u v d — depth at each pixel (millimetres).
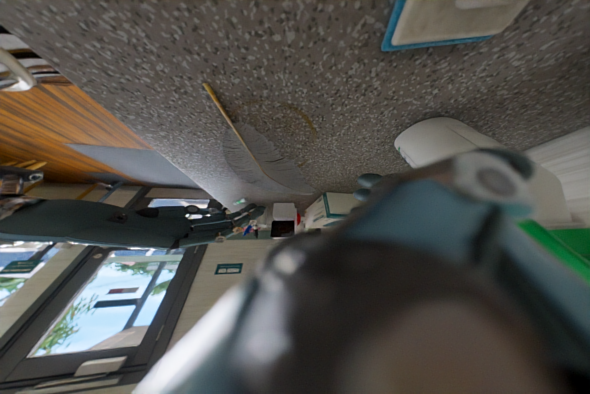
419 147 131
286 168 219
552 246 65
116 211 153
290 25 79
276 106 124
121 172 1456
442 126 124
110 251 1301
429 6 67
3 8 71
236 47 87
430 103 124
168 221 188
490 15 70
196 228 207
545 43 88
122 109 123
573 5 74
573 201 158
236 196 335
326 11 74
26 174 148
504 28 75
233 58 92
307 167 220
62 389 804
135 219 162
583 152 155
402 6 70
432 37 77
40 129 927
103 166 1346
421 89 113
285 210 370
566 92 117
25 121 869
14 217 103
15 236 102
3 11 72
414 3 66
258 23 78
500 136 164
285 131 150
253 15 75
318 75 102
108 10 72
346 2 72
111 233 130
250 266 1377
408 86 110
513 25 80
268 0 71
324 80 105
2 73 269
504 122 145
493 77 105
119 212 153
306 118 135
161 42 84
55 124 893
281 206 378
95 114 834
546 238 67
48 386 811
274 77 102
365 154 191
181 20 76
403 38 77
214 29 79
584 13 77
